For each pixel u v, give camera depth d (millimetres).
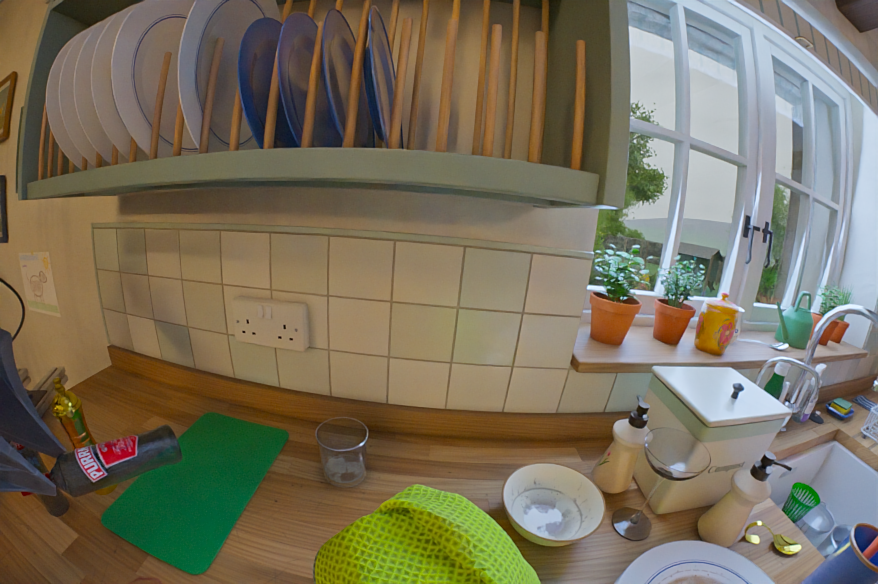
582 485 393
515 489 407
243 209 495
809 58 485
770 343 618
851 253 616
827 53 358
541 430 562
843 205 620
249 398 565
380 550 190
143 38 208
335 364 552
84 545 174
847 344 592
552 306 516
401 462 493
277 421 550
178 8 237
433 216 492
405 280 512
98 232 502
